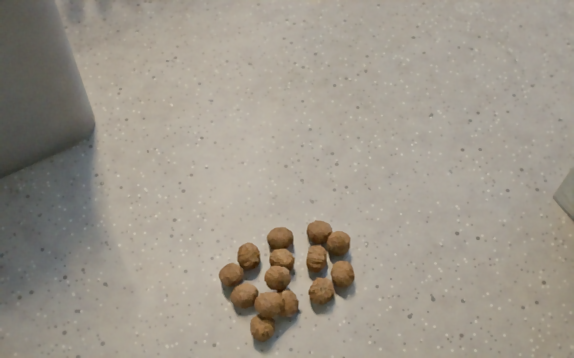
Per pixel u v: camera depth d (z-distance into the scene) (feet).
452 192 2.246
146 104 2.462
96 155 2.332
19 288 2.047
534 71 2.556
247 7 2.755
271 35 2.663
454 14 2.733
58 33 1.944
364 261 2.102
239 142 2.363
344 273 1.998
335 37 2.656
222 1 2.776
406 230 2.164
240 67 2.565
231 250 2.123
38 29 1.855
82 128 2.310
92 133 2.387
